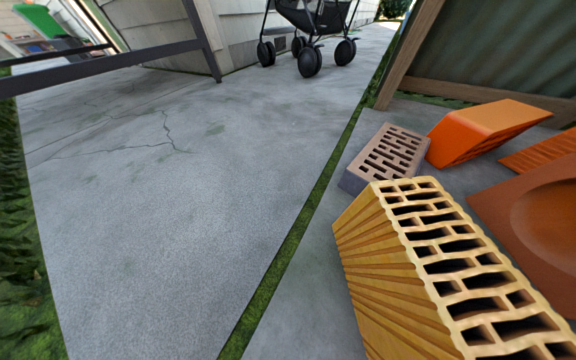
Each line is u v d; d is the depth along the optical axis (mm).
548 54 351
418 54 491
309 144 408
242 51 1004
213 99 668
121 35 1226
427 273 88
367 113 505
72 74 397
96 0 1030
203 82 864
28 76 342
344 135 436
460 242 104
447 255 86
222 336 170
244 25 933
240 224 267
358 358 151
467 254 86
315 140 419
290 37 1393
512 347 60
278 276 214
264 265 222
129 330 175
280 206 288
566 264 166
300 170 347
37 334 175
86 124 588
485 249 87
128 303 193
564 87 370
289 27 990
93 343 167
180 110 612
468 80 470
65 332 174
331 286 197
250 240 247
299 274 208
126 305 192
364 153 279
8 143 504
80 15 1371
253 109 571
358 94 627
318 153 382
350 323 171
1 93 321
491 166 322
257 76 873
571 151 236
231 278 211
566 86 367
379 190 121
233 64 987
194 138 460
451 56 446
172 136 477
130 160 406
